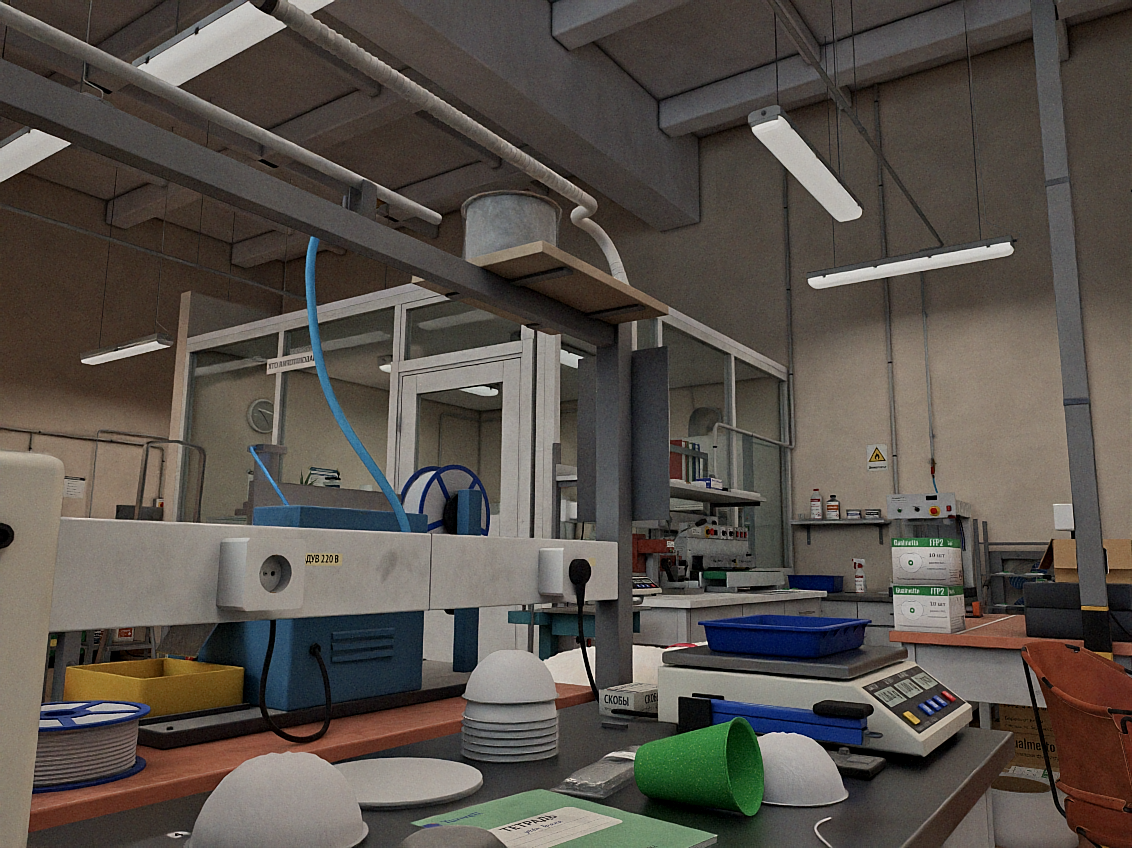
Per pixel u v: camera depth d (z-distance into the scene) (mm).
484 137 1323
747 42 6224
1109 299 5643
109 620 782
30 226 8448
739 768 819
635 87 6711
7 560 196
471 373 4473
